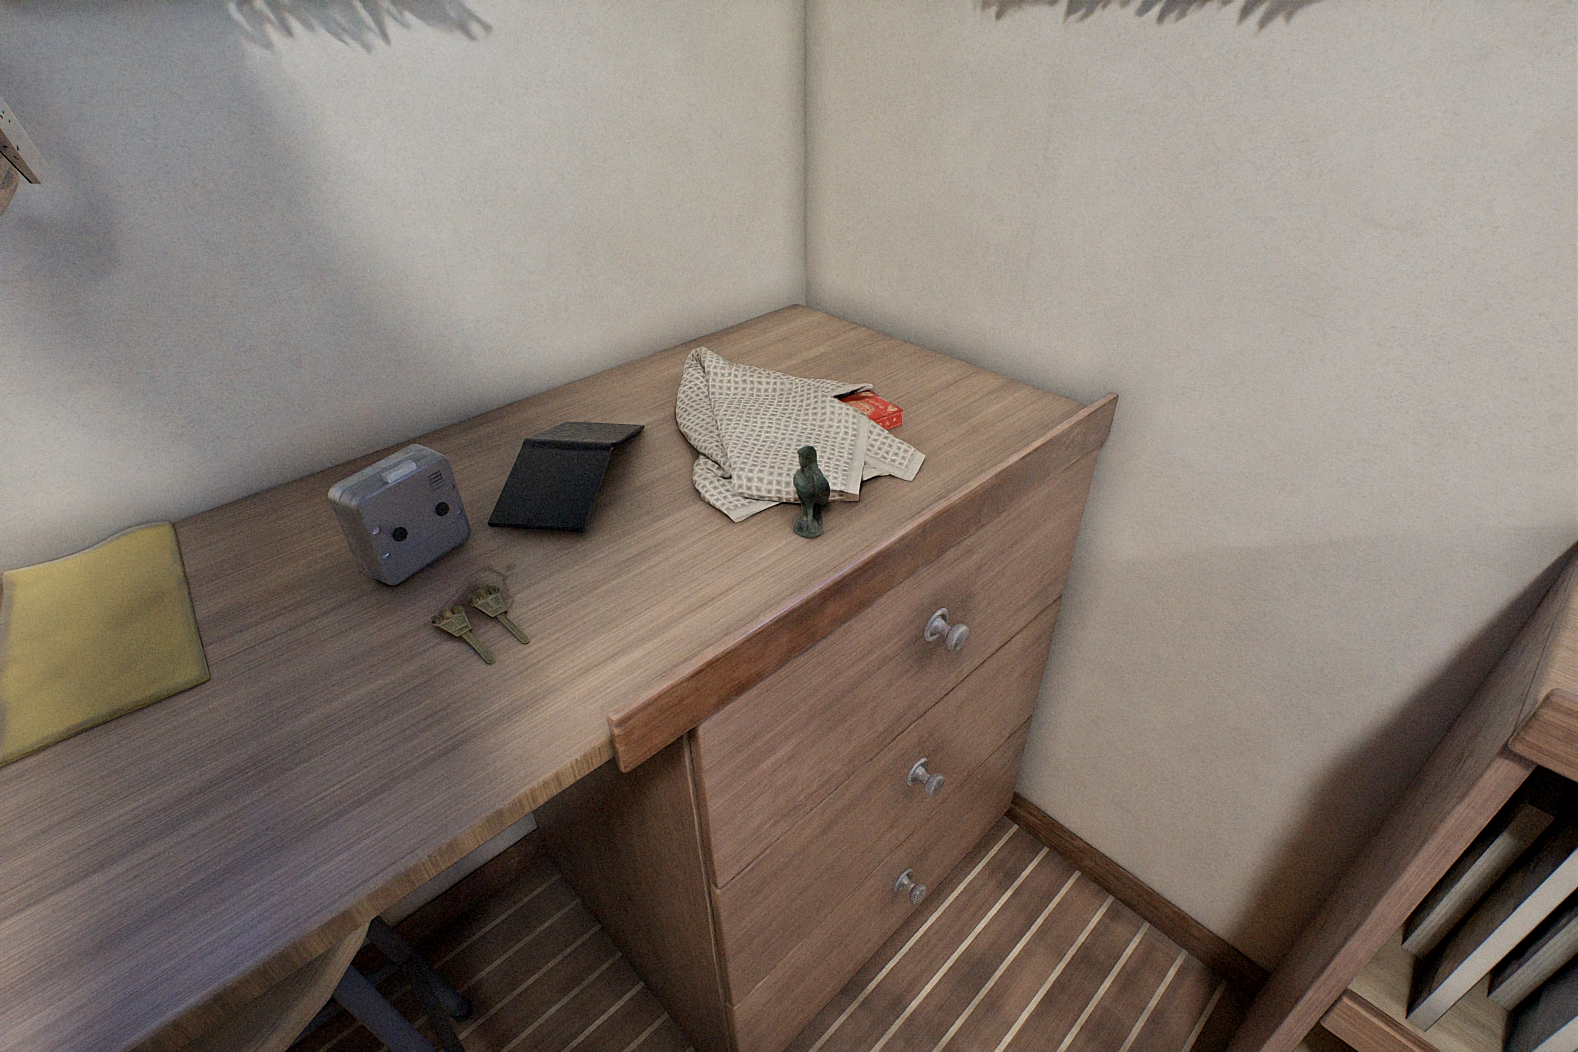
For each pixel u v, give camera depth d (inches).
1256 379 28.94
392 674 21.24
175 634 22.56
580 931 45.24
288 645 22.23
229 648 22.16
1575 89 20.27
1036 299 34.20
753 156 38.25
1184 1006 41.42
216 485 27.99
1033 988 42.30
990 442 31.02
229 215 25.04
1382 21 22.44
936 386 35.23
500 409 34.08
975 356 37.84
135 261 23.90
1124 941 44.25
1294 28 23.96
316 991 19.94
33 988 14.70
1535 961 24.07
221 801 18.03
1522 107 21.10
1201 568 33.71
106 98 21.99
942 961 43.54
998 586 32.32
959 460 29.93
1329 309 26.34
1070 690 42.31
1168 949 43.84
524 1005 42.02
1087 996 41.92
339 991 22.87
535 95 30.02
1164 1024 40.73
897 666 28.75
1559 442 23.39
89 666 21.52
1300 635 31.71
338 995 22.94
